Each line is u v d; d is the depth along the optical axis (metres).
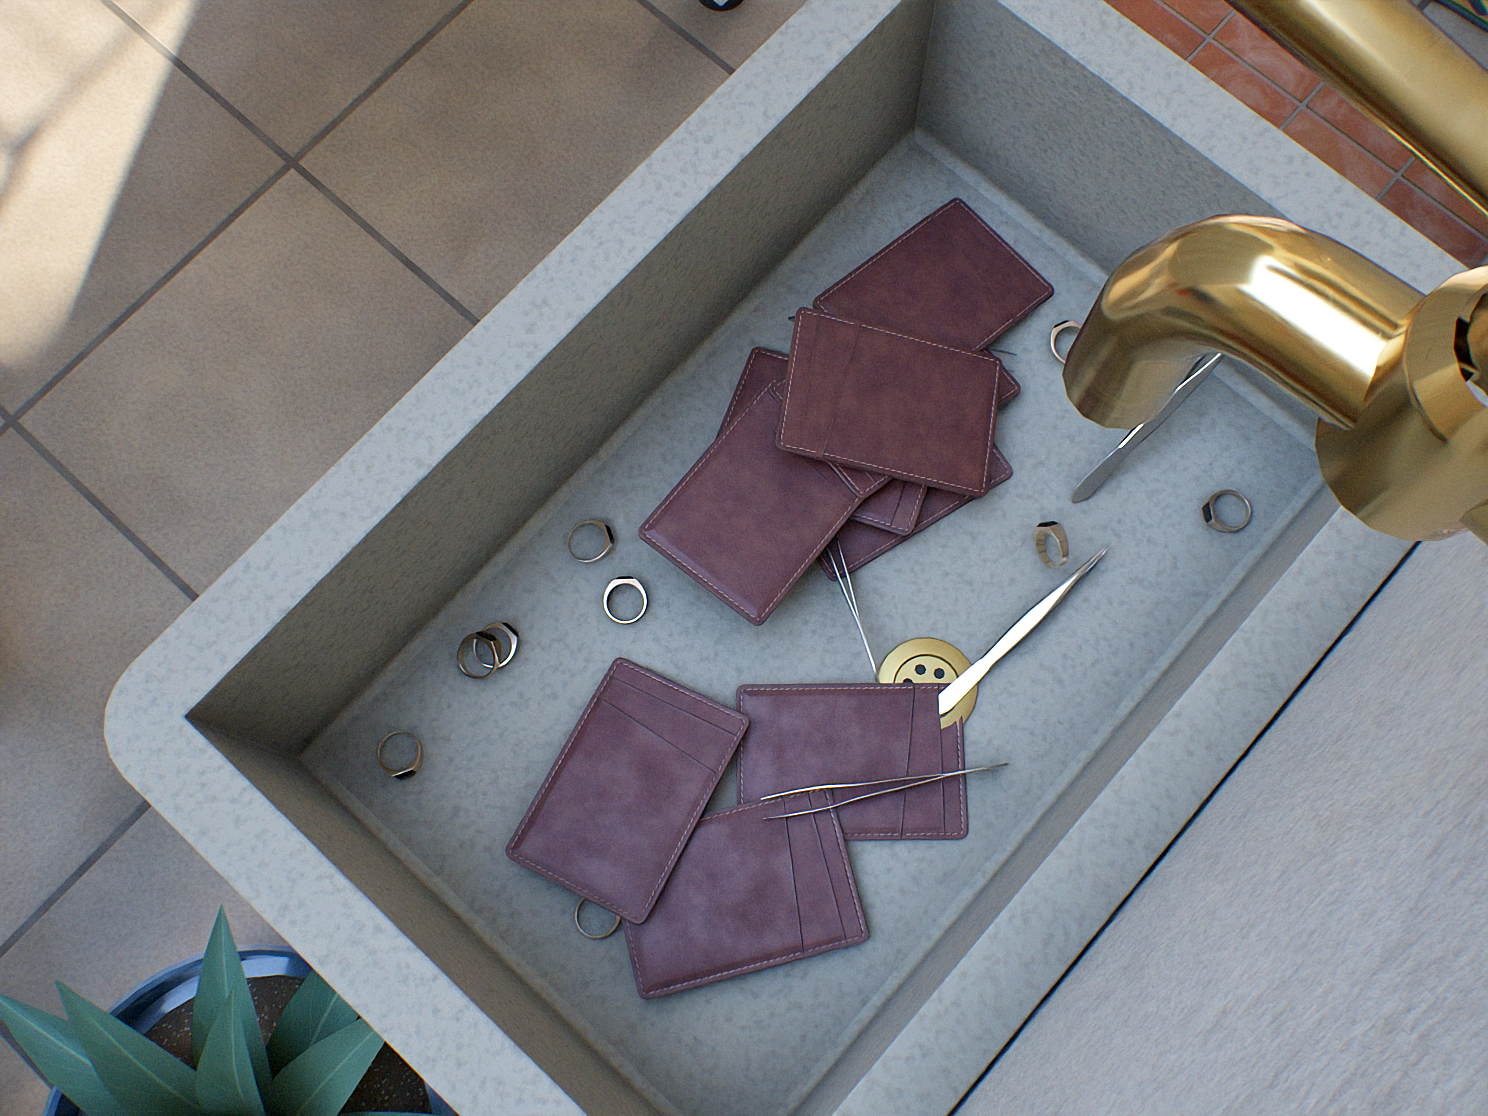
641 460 0.711
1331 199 0.596
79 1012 0.824
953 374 0.696
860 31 0.617
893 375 0.687
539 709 0.680
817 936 0.645
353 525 0.563
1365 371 0.224
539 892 0.659
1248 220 0.238
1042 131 0.674
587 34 1.339
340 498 0.566
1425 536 0.239
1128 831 0.531
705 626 0.690
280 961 0.947
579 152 1.308
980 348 0.709
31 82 1.331
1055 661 0.684
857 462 0.673
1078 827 0.532
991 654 0.680
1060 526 0.682
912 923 0.654
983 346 0.710
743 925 0.645
